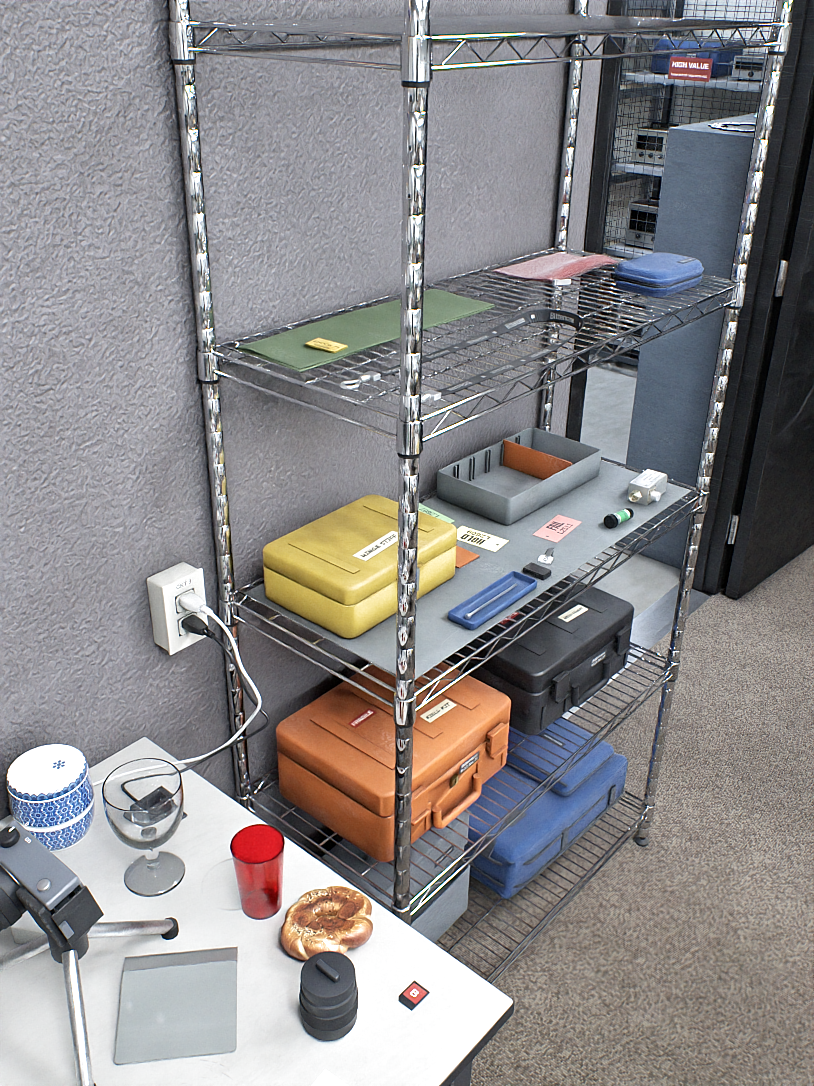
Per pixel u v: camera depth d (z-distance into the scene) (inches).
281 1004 45.89
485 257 72.14
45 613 53.39
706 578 133.02
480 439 79.30
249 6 50.71
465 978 47.25
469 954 83.29
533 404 83.57
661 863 92.28
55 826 52.10
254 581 64.32
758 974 82.08
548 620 78.77
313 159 57.12
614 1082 73.80
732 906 88.10
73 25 44.30
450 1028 44.98
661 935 85.29
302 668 71.66
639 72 191.32
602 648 78.97
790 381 119.18
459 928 79.76
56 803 51.59
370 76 58.32
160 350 53.46
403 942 48.96
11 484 49.37
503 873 80.95
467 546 68.55
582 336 85.54
